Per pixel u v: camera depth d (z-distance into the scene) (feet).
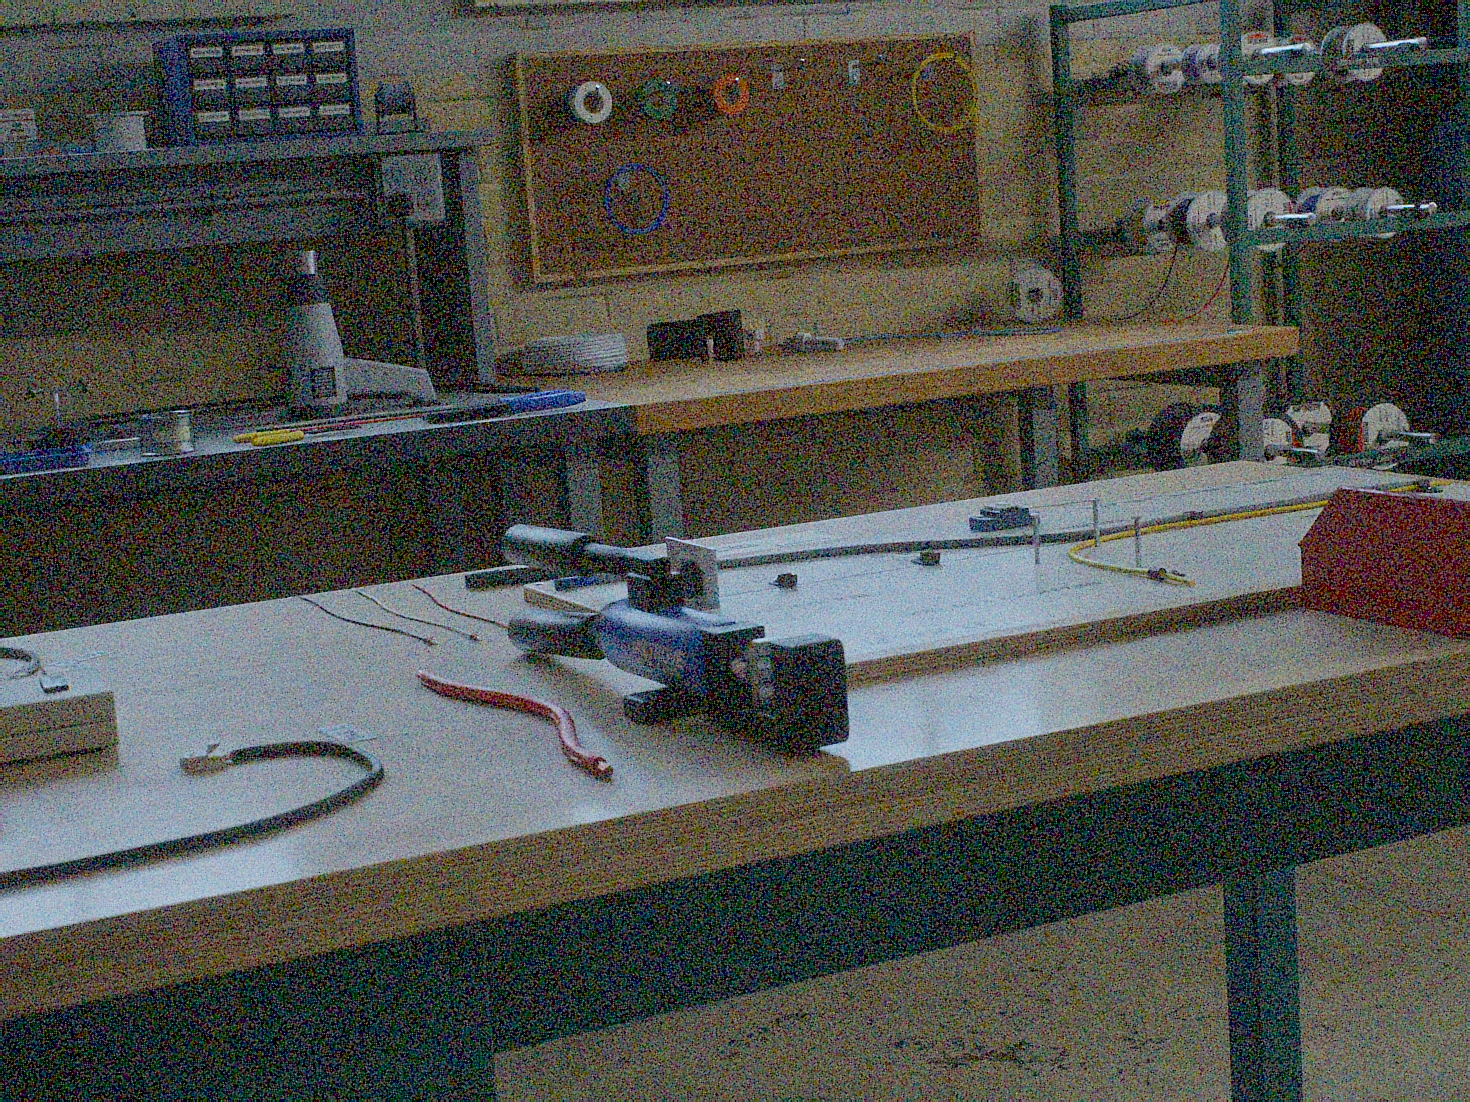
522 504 13.175
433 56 12.997
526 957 4.100
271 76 11.911
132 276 12.422
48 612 12.419
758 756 4.283
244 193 11.852
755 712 4.348
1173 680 4.644
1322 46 14.069
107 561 12.523
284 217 11.952
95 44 12.217
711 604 5.555
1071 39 14.746
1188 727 4.436
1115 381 15.158
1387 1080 10.202
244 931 3.691
